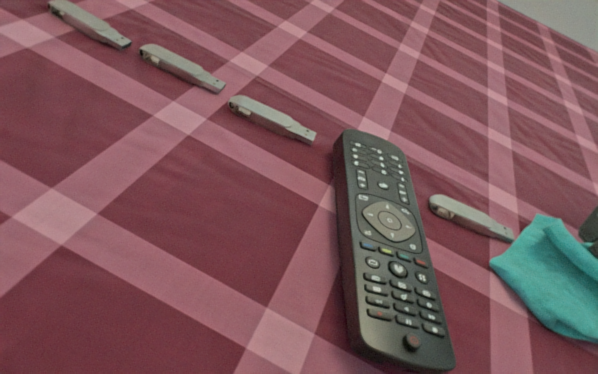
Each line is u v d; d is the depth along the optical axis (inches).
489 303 12.24
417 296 10.11
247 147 13.33
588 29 43.21
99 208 9.89
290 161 13.59
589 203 18.94
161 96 13.61
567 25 43.53
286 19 21.47
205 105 14.09
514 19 40.69
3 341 7.35
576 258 13.16
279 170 13.10
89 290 8.49
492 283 12.89
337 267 11.18
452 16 33.35
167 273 9.34
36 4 14.74
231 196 11.63
